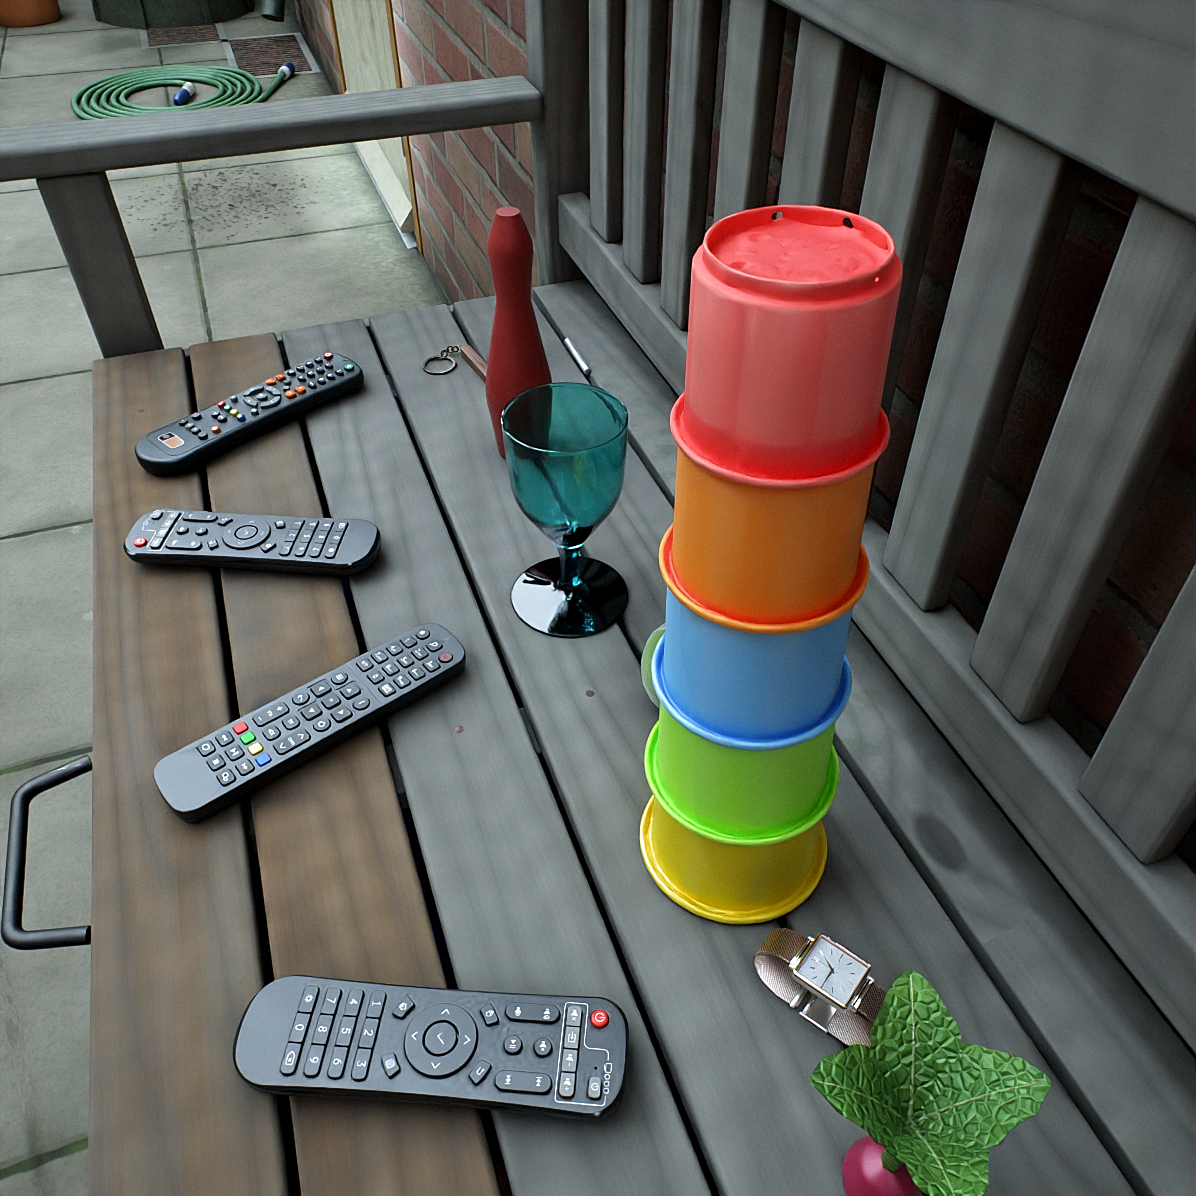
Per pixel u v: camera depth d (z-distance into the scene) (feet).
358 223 7.457
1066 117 1.262
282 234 7.314
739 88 2.049
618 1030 1.539
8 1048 3.081
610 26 2.626
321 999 1.575
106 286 3.004
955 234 1.763
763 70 1.969
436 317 3.312
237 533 2.390
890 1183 1.322
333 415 2.889
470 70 4.648
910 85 1.554
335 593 2.345
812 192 1.881
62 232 2.873
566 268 3.472
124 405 2.924
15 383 5.832
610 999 1.641
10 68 10.048
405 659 2.106
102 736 2.038
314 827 1.880
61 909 3.414
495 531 2.510
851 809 1.909
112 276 2.991
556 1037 1.531
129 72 9.843
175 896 1.778
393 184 7.402
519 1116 1.512
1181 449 1.423
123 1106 1.526
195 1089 1.543
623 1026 1.544
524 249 2.335
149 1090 1.542
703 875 1.695
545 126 3.144
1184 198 1.134
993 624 1.668
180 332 6.271
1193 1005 1.418
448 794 1.933
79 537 4.831
